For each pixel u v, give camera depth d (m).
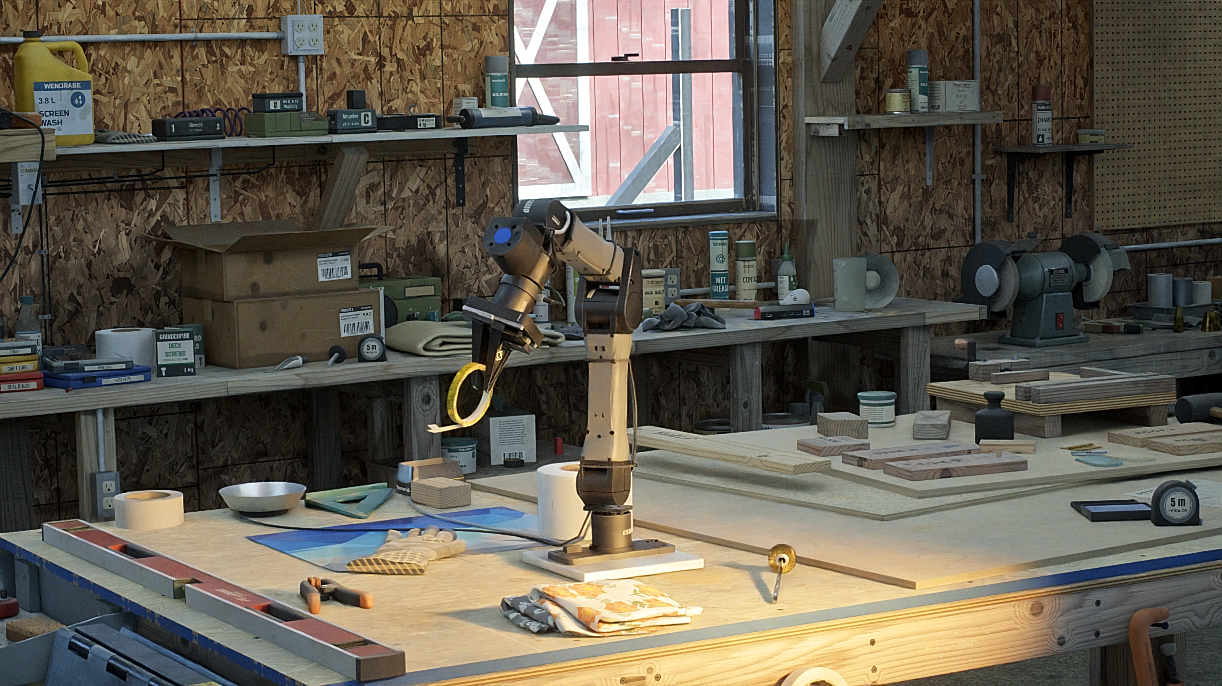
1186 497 4.191
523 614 3.651
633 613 3.589
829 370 8.389
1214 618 4.062
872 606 3.741
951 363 8.183
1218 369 8.616
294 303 6.847
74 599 4.176
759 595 3.800
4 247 6.844
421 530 4.363
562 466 4.327
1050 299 8.387
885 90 8.341
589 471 3.998
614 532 4.009
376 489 4.706
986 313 7.997
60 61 6.674
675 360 7.843
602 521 4.010
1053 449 4.848
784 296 8.125
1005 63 8.797
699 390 8.175
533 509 4.553
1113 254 9.159
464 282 7.656
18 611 4.307
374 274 7.483
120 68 6.989
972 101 8.487
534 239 3.729
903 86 8.550
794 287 8.129
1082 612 3.925
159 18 7.041
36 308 6.909
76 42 6.731
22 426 6.871
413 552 4.051
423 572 3.995
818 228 8.317
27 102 6.633
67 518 7.006
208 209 7.170
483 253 7.685
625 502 4.016
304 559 4.135
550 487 4.255
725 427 7.811
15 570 4.370
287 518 4.515
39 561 4.219
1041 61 8.890
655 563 3.970
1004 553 4.009
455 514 4.511
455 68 7.580
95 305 7.003
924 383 7.925
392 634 3.595
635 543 4.080
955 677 7.311
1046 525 4.232
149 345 6.724
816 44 8.252
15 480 6.872
